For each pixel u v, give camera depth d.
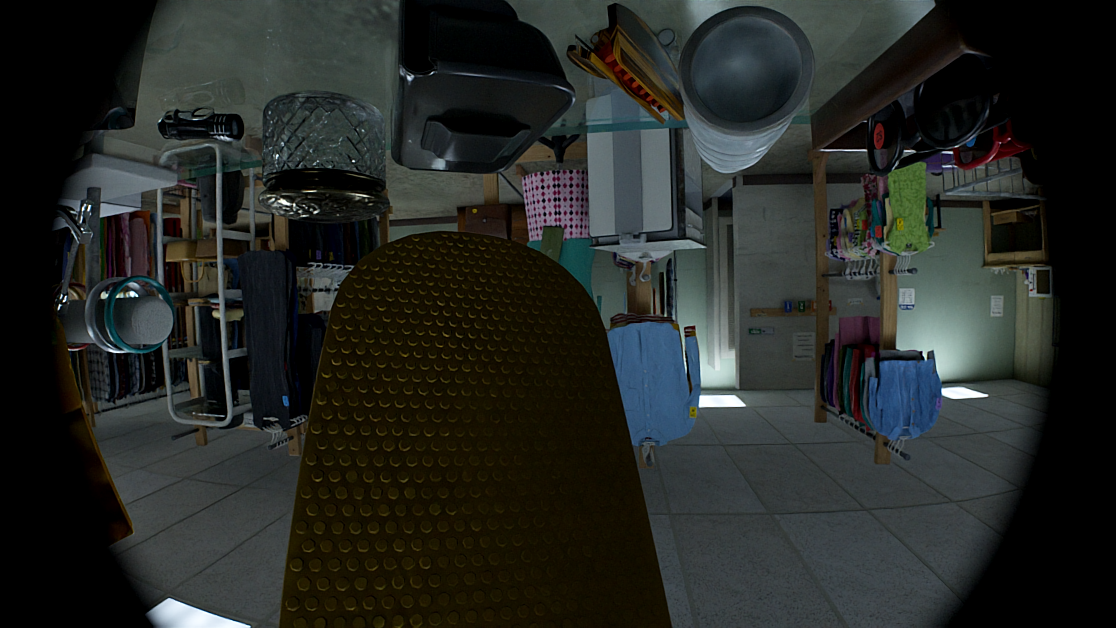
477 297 0.156
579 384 0.146
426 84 0.183
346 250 3.535
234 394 3.231
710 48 0.210
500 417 0.131
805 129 2.889
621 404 0.147
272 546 2.276
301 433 3.014
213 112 0.272
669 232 1.768
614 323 2.524
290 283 2.755
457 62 0.174
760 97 0.222
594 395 0.145
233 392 3.230
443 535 0.107
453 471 0.116
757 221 4.200
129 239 3.644
